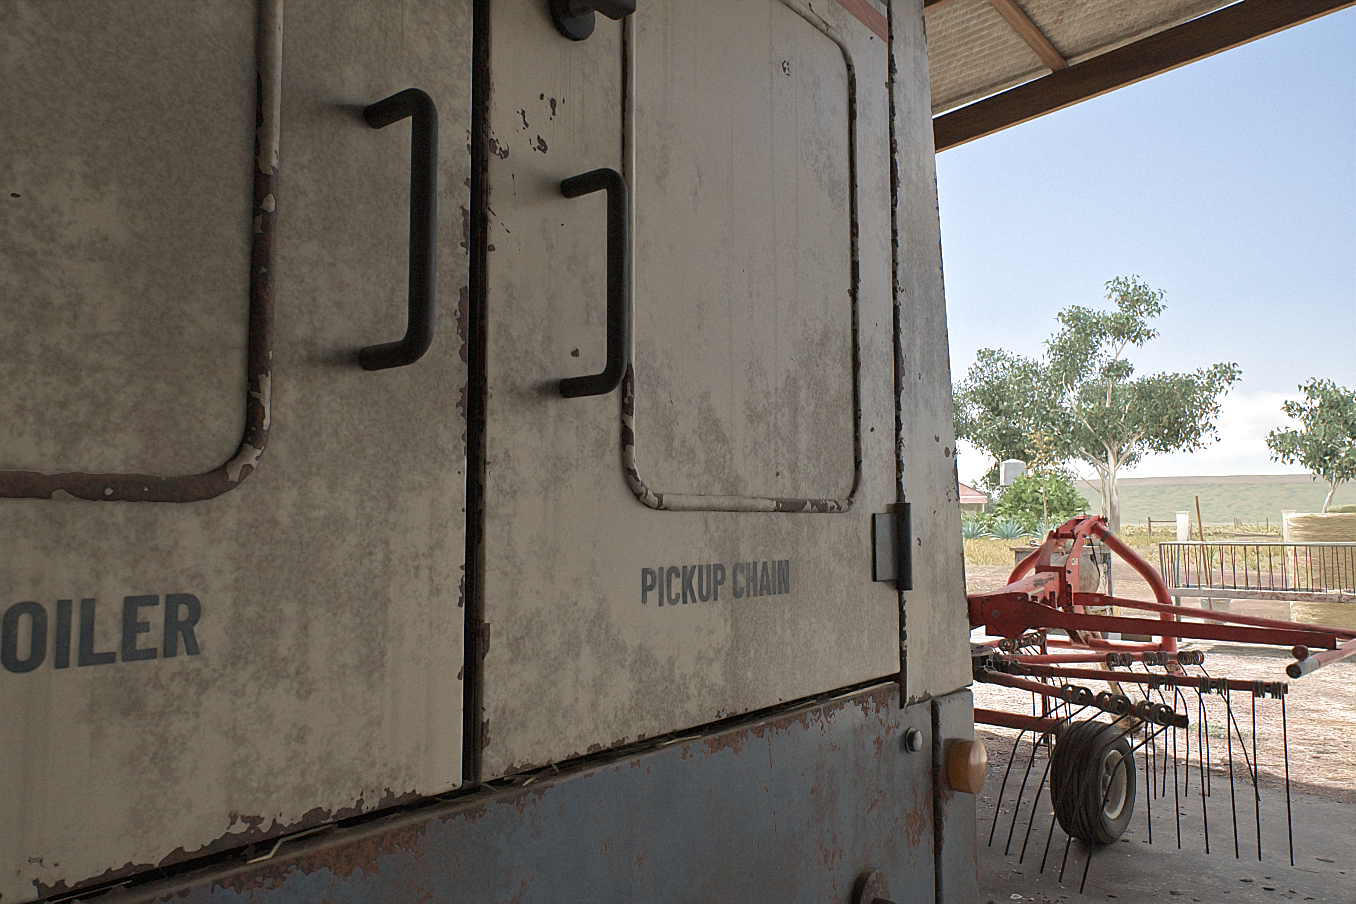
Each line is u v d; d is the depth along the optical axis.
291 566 0.440
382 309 0.484
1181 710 5.808
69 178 0.376
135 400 0.391
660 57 0.667
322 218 0.460
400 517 0.486
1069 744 3.369
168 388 0.401
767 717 0.746
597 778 0.591
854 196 0.872
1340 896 2.919
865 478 0.867
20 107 0.365
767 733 0.735
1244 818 3.692
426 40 0.513
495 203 0.545
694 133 0.694
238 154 0.430
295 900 0.437
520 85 0.564
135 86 0.397
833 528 0.819
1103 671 3.616
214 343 0.417
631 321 0.624
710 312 0.698
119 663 0.382
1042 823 3.634
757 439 0.736
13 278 0.360
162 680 0.394
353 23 0.479
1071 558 4.799
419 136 0.453
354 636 0.463
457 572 0.512
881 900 0.828
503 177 0.550
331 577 0.455
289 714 0.435
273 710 0.430
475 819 0.518
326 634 0.451
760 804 0.723
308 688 0.443
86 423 0.377
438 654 0.500
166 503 0.399
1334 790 4.070
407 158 0.500
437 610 0.501
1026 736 5.116
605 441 0.605
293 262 0.448
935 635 0.964
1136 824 3.622
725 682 0.690
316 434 0.452
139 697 0.387
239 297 0.427
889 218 0.930
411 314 0.448
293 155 0.450
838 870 0.805
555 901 0.559
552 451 0.570
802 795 0.768
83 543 0.374
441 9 0.522
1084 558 4.945
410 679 0.486
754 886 0.712
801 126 0.810
